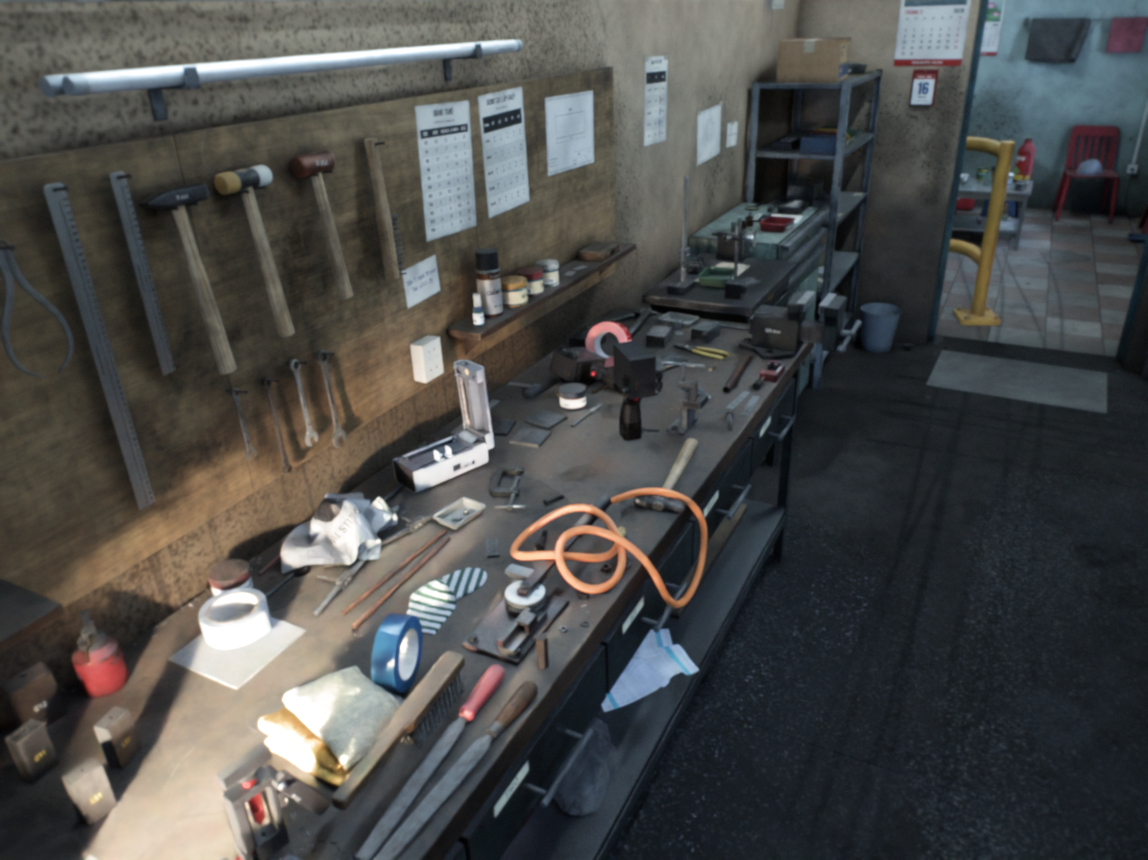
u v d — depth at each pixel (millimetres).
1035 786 2167
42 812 1154
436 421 2209
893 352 4887
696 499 1875
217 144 1433
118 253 1309
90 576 1363
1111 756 2245
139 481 1384
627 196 3019
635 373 1947
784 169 4863
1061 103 7680
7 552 1237
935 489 3501
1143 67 7309
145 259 1325
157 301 1356
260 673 1387
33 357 1222
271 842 1075
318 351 1708
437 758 1201
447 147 1993
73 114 1245
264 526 1730
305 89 1626
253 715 1303
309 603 1551
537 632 1442
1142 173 7611
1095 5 7291
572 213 2602
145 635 1484
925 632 2710
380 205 1773
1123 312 5372
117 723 1198
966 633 2699
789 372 2502
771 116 4444
